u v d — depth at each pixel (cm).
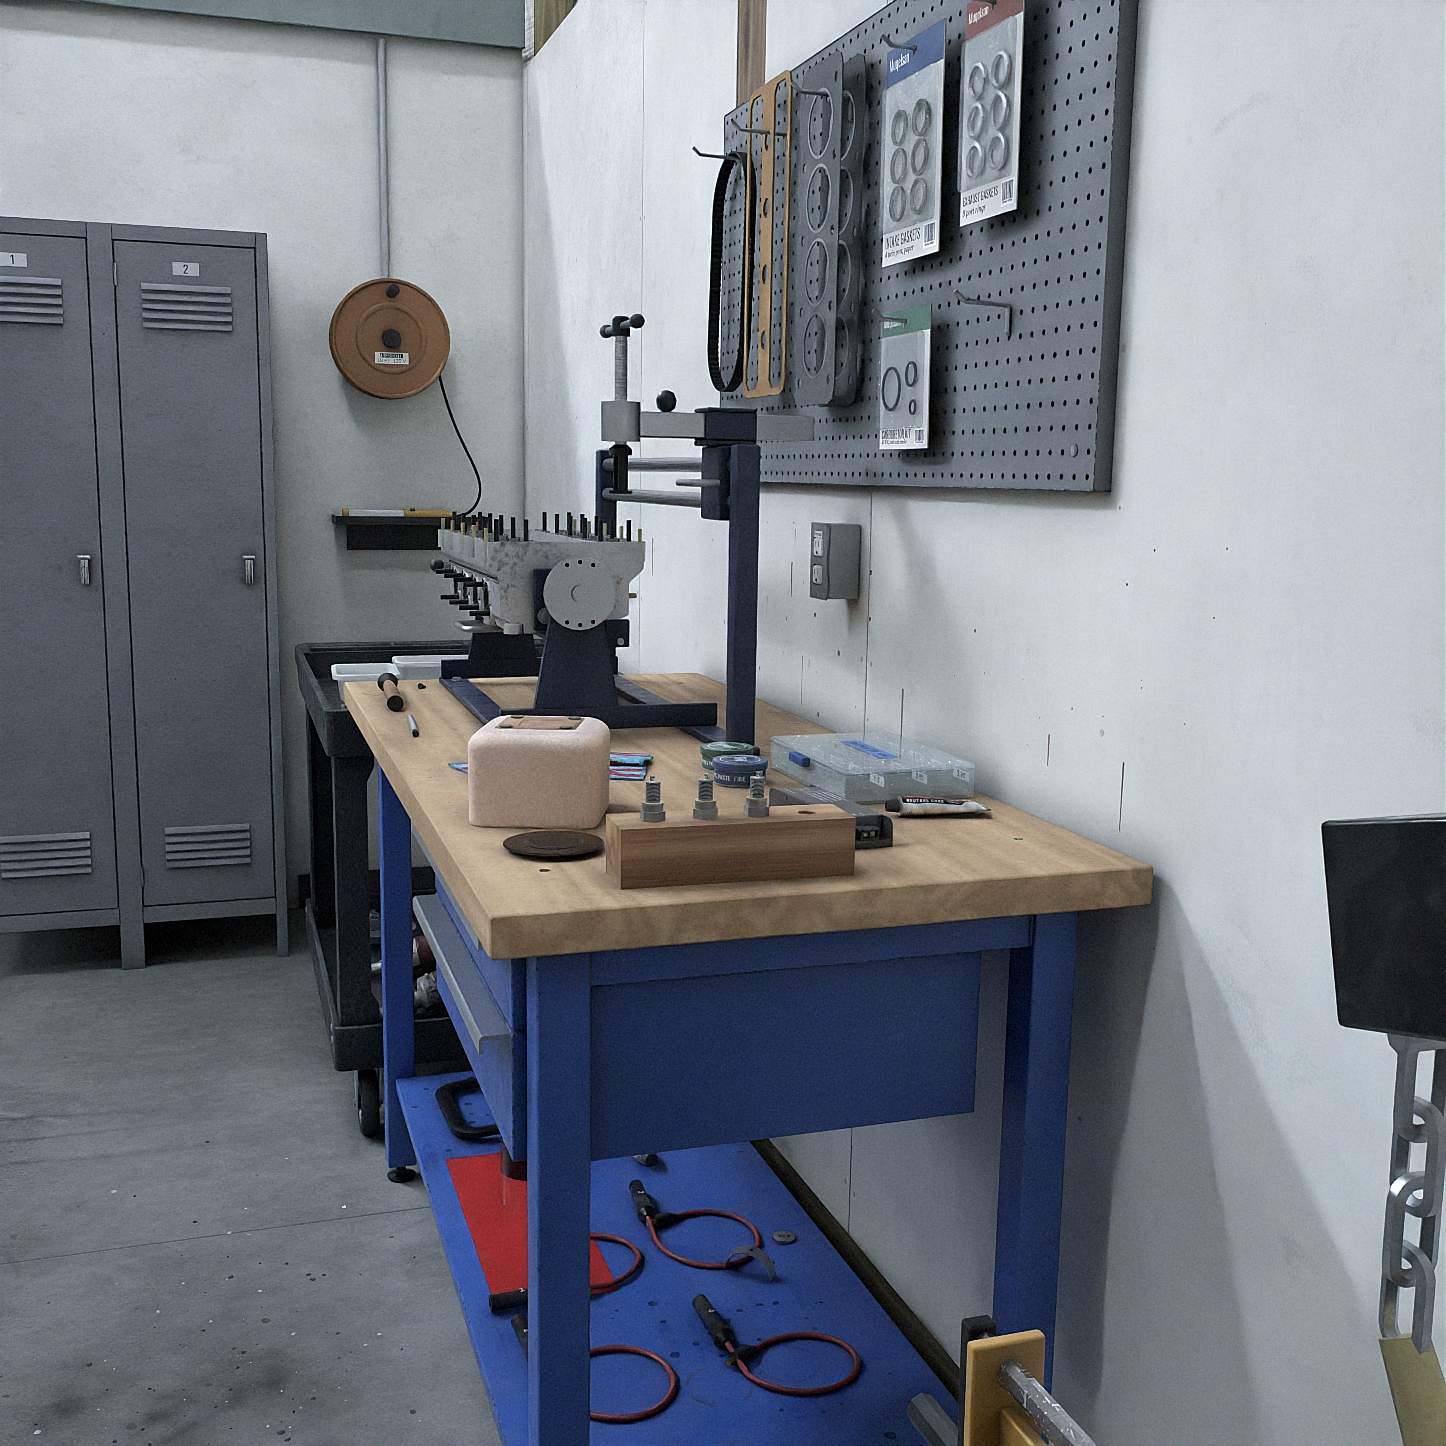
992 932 150.6
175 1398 210.4
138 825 383.7
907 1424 174.7
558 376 398.6
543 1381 142.0
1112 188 150.4
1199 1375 146.7
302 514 428.9
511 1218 221.1
